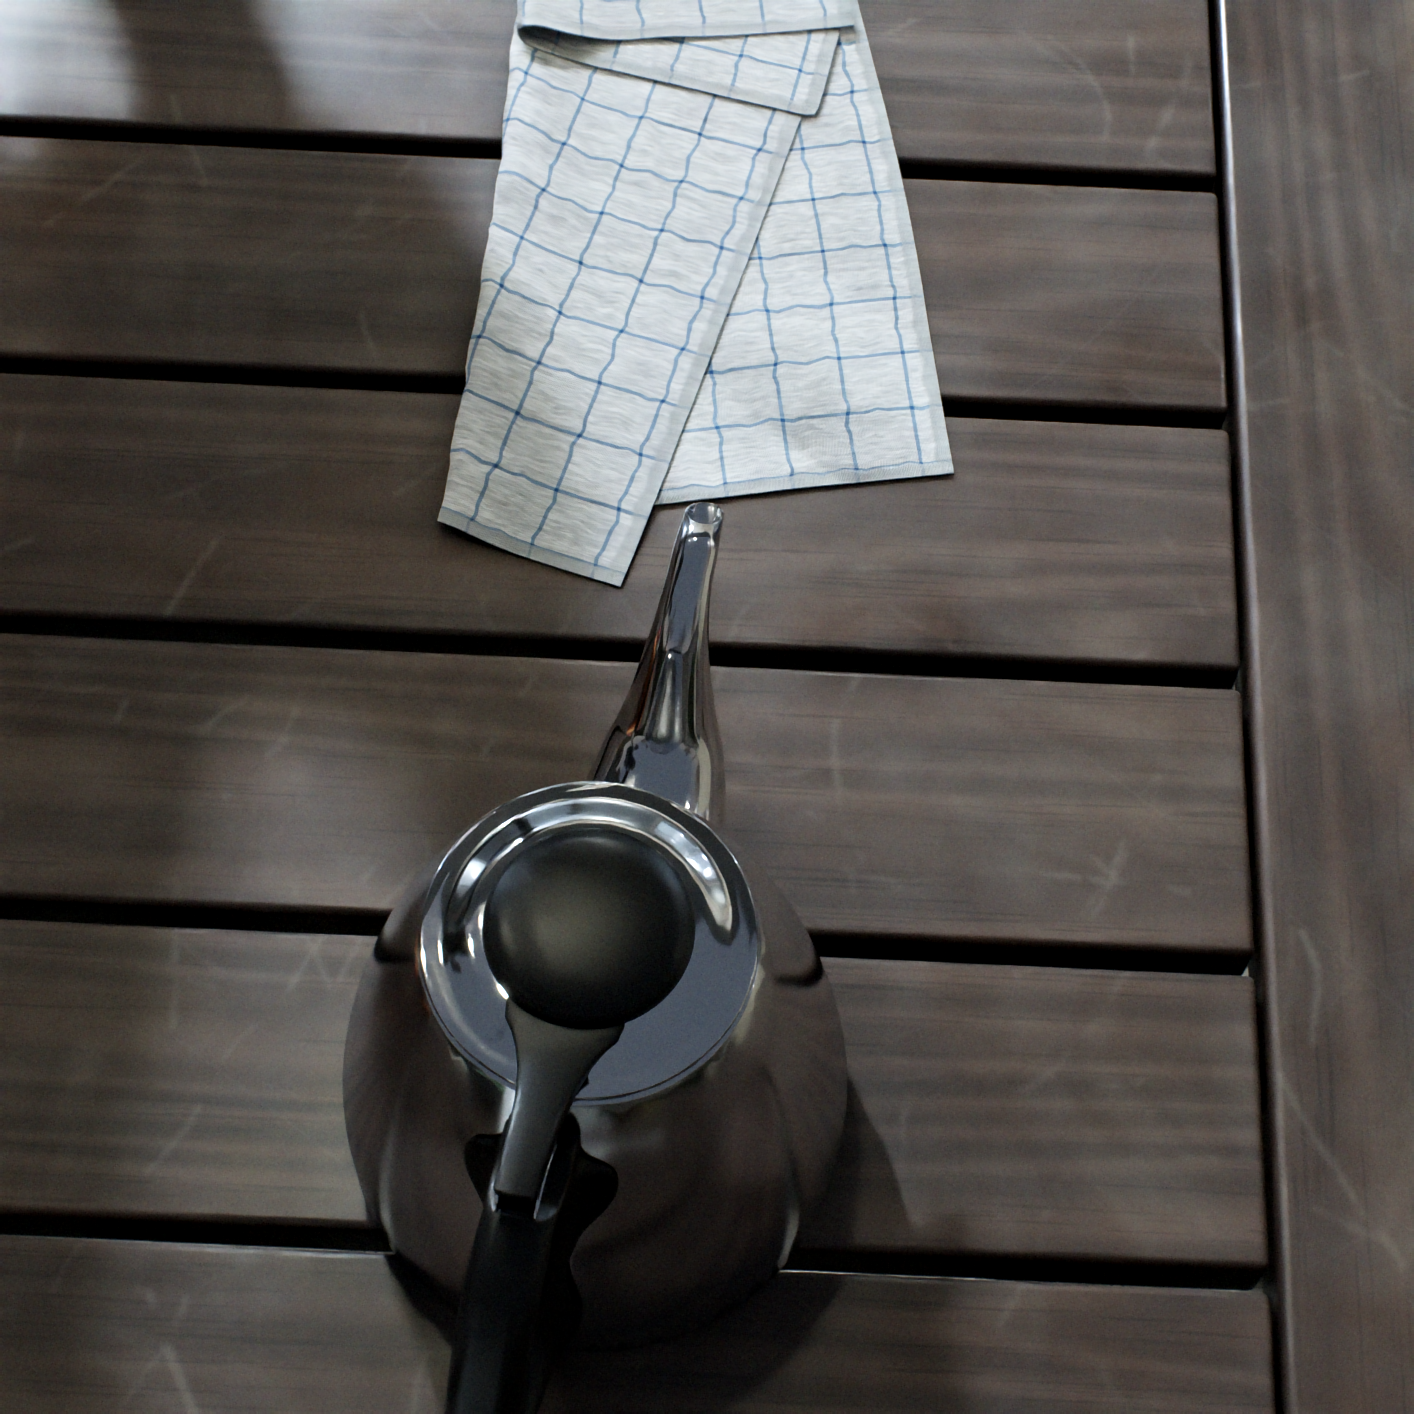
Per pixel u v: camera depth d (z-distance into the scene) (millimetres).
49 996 824
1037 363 931
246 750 861
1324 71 988
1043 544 900
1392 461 917
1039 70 985
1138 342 935
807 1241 798
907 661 885
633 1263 732
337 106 971
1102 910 845
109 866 843
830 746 867
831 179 960
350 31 985
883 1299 790
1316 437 921
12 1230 810
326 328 930
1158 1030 828
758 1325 786
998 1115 815
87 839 847
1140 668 884
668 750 773
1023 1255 798
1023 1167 808
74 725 863
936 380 925
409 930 712
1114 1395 780
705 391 921
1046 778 864
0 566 887
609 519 898
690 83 974
